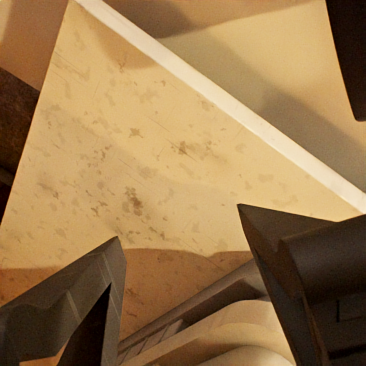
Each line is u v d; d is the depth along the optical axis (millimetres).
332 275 88
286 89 356
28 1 411
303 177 327
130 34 328
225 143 339
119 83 348
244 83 368
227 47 357
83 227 469
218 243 400
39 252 532
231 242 393
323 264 89
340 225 94
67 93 376
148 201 408
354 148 360
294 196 339
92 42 338
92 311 147
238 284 385
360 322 81
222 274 421
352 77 178
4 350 95
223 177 357
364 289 87
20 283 593
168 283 462
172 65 328
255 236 136
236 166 346
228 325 341
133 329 540
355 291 88
